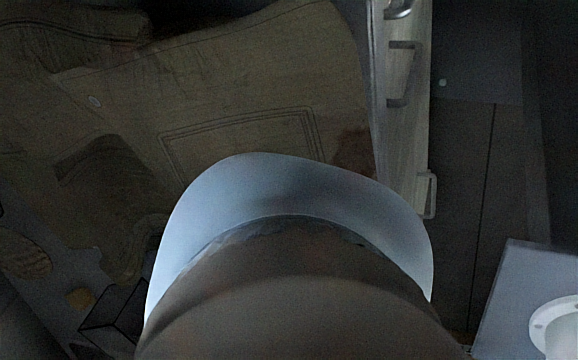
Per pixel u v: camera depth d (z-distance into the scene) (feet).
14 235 2.295
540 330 1.884
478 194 5.116
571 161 2.278
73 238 2.163
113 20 1.351
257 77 1.199
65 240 2.195
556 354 1.725
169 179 1.430
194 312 0.230
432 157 4.985
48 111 1.393
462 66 4.242
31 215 2.172
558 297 1.791
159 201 1.805
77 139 1.489
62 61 1.354
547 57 2.951
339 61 1.169
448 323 6.634
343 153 1.343
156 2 1.301
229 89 1.227
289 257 0.268
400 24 2.264
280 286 0.229
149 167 1.440
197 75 1.217
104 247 1.817
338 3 1.162
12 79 1.358
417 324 0.233
